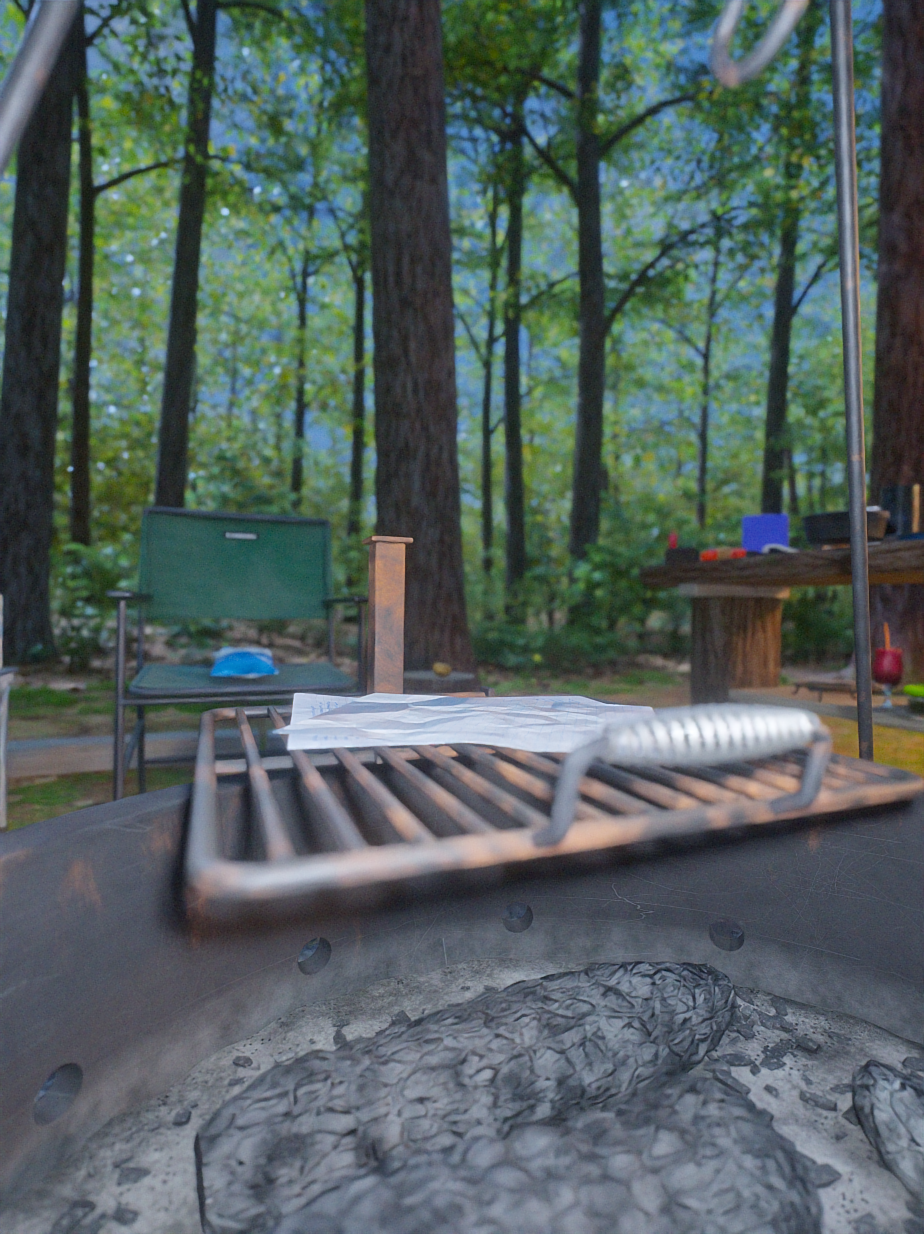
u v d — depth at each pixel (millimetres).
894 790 332
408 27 3450
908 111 5363
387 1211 266
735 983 589
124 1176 373
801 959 564
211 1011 482
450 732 442
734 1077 462
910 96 5351
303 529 2035
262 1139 340
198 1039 474
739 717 249
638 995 455
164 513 1875
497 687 4659
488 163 10456
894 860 522
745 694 2116
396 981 579
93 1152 395
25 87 274
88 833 396
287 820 528
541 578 16960
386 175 3480
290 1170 334
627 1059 419
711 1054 487
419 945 596
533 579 16266
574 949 623
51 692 4117
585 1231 271
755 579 1995
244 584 1944
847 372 494
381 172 3496
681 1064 443
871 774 354
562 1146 302
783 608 8537
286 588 1984
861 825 538
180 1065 463
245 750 400
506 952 619
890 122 5484
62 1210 357
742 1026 520
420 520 3499
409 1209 270
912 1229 349
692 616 2428
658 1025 441
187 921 466
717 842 595
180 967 462
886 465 5638
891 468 5595
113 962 419
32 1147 372
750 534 2209
